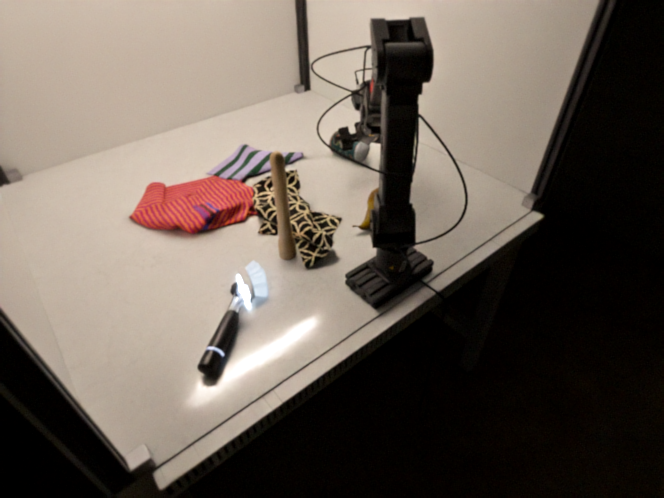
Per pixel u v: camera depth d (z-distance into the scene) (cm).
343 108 149.6
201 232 98.1
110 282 86.3
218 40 133.7
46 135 117.3
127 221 101.7
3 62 103.5
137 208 105.1
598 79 184.8
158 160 123.8
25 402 40.0
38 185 114.6
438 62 112.1
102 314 79.9
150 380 69.1
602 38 78.4
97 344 74.7
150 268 89.2
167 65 127.9
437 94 116.8
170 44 125.4
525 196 102.2
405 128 67.1
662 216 188.7
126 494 57.7
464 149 117.6
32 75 108.4
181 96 135.4
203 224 96.2
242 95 148.9
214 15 129.1
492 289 124.6
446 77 112.1
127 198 109.2
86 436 47.3
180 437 61.9
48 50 107.9
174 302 81.9
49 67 109.8
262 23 140.0
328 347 73.4
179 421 63.8
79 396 67.2
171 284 85.5
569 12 83.2
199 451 60.7
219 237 96.6
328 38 142.2
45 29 105.3
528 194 102.8
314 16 143.0
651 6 160.4
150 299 82.6
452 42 106.3
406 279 81.4
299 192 109.9
